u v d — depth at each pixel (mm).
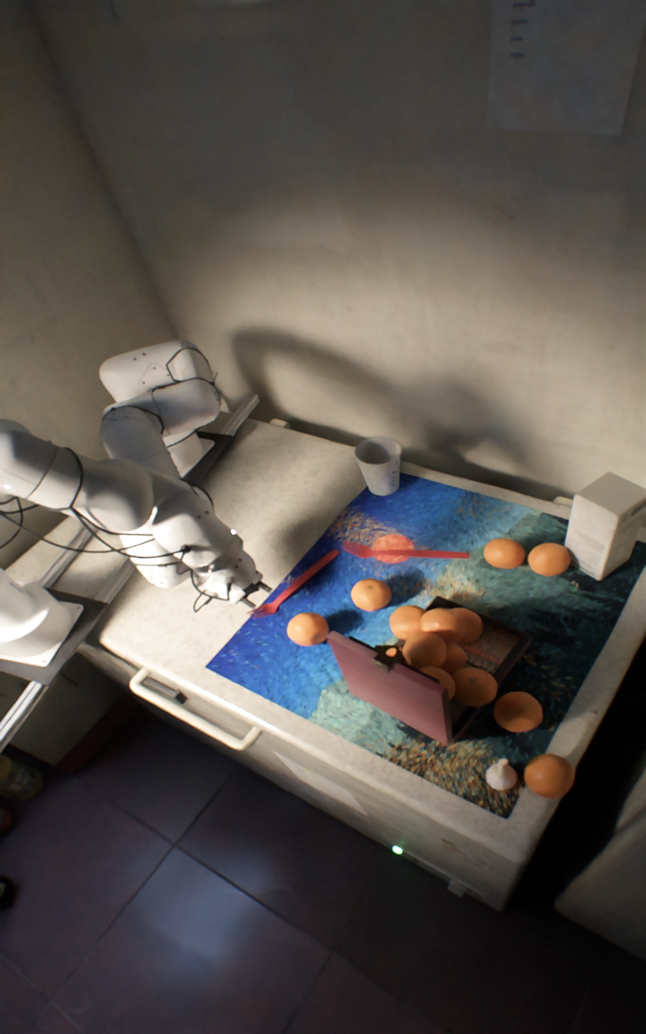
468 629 965
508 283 946
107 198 1215
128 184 1177
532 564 1041
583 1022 1314
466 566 1101
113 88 1022
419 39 748
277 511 1258
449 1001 1370
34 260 1152
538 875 1497
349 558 1153
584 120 728
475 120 788
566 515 1139
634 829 685
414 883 1527
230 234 1149
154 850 1671
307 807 1682
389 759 907
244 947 1496
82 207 1183
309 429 1525
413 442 1364
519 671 961
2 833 1752
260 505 1276
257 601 1125
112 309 1323
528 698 878
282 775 1423
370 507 1224
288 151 954
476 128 795
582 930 1415
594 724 898
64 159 1122
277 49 841
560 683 939
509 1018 1336
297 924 1510
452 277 987
